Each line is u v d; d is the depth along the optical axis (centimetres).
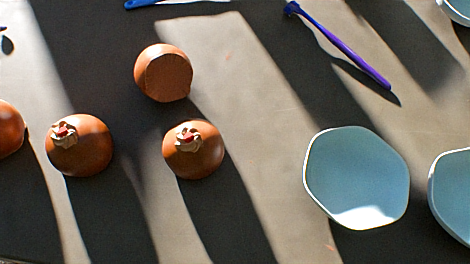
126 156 41.7
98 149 37.3
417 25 54.7
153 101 45.0
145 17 50.5
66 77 45.3
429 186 40.4
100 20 49.6
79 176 38.4
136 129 43.2
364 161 43.0
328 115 46.5
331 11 54.3
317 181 41.3
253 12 52.8
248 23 51.8
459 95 49.8
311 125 45.6
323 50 50.9
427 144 46.0
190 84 42.4
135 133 43.0
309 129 45.4
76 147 36.1
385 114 47.4
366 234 40.4
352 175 42.4
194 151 37.0
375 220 39.3
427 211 42.2
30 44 46.9
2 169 39.7
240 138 44.0
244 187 41.4
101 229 38.0
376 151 43.0
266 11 53.1
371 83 49.3
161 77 40.7
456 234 38.0
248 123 44.9
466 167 43.7
